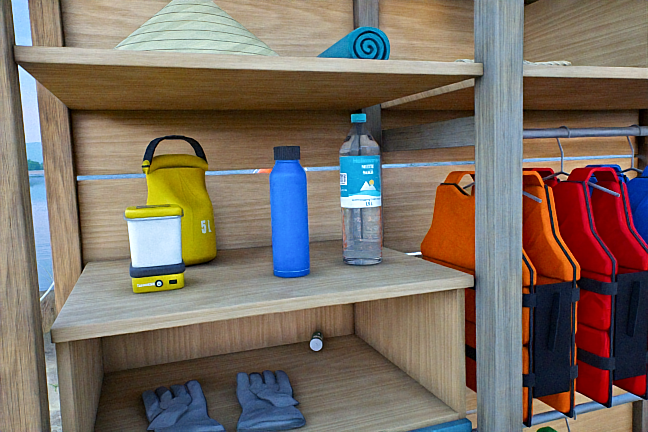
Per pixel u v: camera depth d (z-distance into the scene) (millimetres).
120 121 1293
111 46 1272
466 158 1642
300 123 1449
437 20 1568
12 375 697
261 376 1199
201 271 1120
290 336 1480
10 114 671
